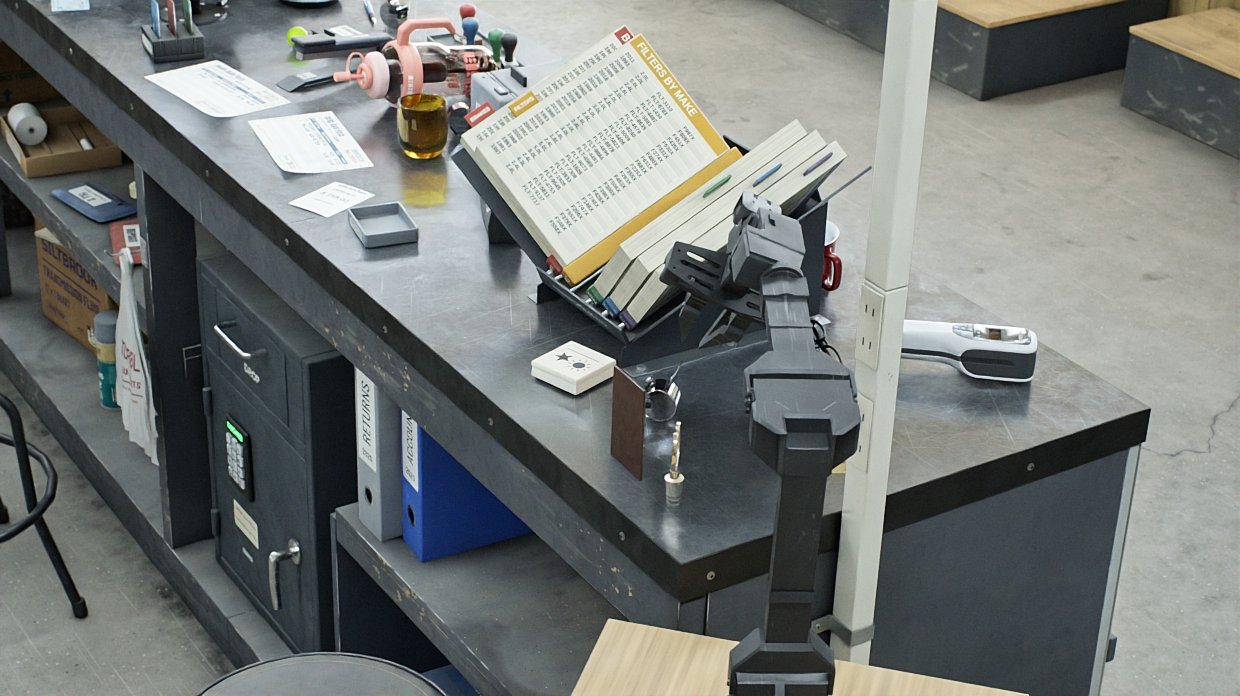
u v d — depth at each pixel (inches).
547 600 124.79
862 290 91.77
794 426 75.27
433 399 111.73
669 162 114.31
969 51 254.40
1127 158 240.68
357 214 123.43
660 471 100.05
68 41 149.43
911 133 87.53
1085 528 108.60
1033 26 254.67
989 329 109.34
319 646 141.81
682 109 115.11
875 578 98.07
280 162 130.65
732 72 260.71
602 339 111.64
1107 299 208.51
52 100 191.22
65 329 186.75
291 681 101.58
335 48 142.71
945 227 222.28
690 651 92.39
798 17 279.69
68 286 183.50
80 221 168.81
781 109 250.36
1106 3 259.60
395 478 128.27
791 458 74.98
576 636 121.72
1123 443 107.12
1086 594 111.03
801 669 80.90
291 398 135.49
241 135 134.42
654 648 92.50
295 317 137.31
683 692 89.80
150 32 145.89
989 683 109.58
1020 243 219.39
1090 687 114.80
